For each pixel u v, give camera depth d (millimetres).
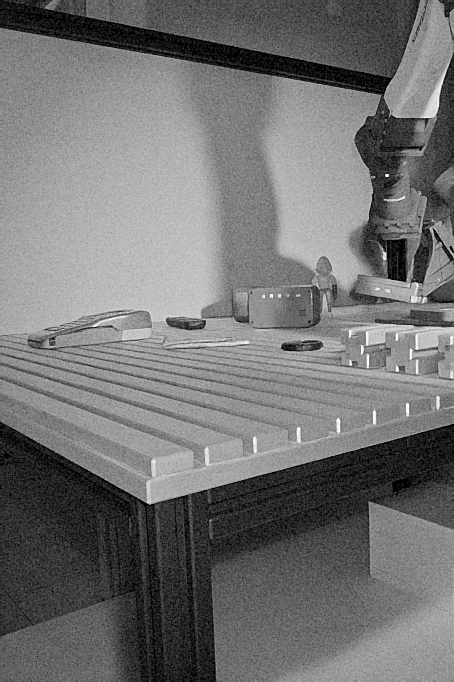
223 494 414
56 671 1208
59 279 1413
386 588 1466
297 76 1724
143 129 1506
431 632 1281
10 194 1342
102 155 1452
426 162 2485
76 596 1972
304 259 1811
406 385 569
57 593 1996
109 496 462
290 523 2031
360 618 1345
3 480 3181
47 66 1370
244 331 1186
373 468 500
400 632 1286
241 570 1588
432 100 883
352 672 1165
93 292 1460
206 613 412
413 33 842
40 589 2027
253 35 1974
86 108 1425
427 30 805
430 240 1133
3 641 1317
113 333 1078
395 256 1976
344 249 1897
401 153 962
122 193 1485
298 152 1776
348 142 1881
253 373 678
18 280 1362
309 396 539
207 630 413
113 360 845
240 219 1678
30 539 2429
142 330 1107
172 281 1574
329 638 1276
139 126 1500
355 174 1905
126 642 1294
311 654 1226
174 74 1544
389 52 2330
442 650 1219
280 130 1736
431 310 690
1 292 1344
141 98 1498
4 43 1317
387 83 1913
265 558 1649
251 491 427
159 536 389
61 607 1909
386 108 917
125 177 1487
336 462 471
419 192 1074
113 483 410
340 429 457
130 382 654
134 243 1510
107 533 1833
